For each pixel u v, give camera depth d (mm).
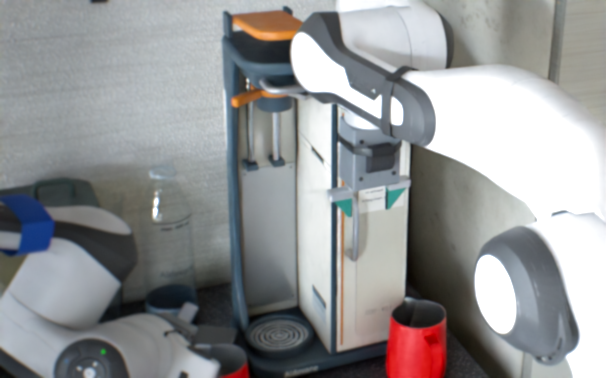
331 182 1526
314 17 1179
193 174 1766
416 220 1959
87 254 1113
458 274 1832
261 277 1701
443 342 1620
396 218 1596
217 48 1701
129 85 1658
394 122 1081
